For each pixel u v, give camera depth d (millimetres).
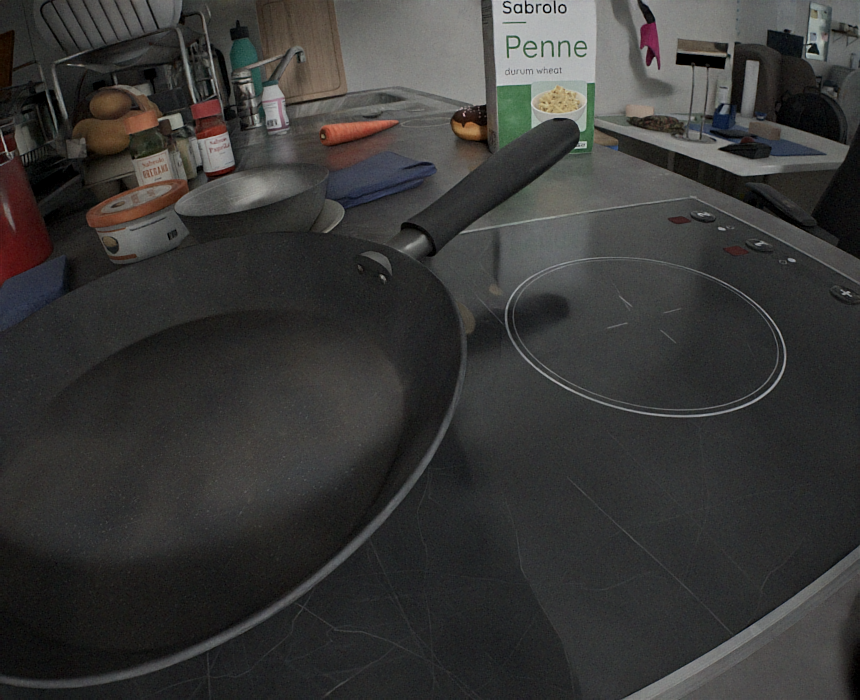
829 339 205
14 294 322
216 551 136
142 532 142
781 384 183
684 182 438
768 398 177
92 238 461
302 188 386
